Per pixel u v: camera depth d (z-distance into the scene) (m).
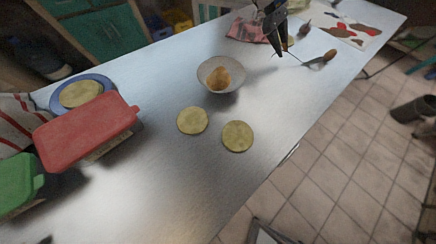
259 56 0.555
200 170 0.336
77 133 0.290
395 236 1.020
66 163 0.259
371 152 1.329
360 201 1.119
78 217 0.280
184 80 0.472
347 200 1.117
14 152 0.292
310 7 0.770
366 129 1.450
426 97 1.376
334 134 1.400
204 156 0.353
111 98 0.336
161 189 0.312
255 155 0.361
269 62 0.541
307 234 0.996
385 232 1.028
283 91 0.473
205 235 0.277
